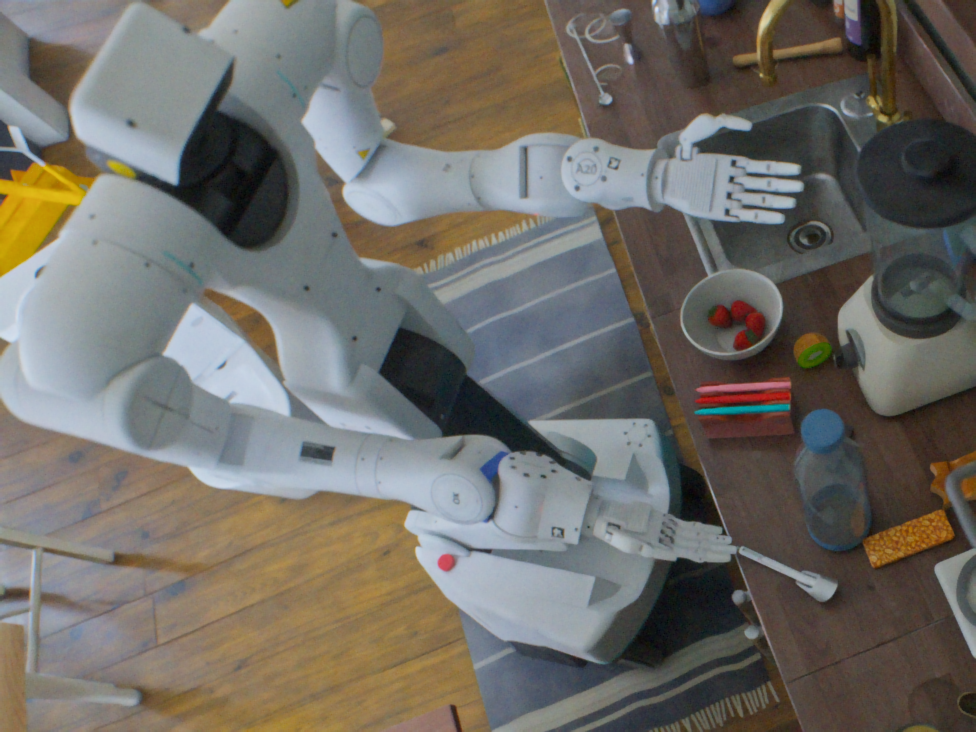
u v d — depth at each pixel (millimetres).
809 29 1346
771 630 1004
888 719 971
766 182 882
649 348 2181
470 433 1129
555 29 1358
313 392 867
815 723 969
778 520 1049
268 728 1843
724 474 1069
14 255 1775
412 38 2629
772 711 1878
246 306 2252
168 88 522
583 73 1317
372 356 886
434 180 908
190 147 549
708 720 1870
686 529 992
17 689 1447
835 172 1408
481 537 1492
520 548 1519
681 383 1112
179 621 1929
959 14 605
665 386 2144
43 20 2694
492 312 2217
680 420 2112
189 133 530
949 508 1055
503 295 2235
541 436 1325
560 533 902
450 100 2515
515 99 2507
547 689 1881
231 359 1788
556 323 2201
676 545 945
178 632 1919
